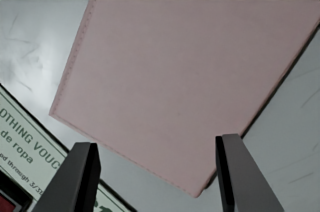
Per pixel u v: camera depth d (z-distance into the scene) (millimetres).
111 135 247
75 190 114
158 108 227
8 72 259
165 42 207
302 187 234
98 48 220
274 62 195
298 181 233
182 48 206
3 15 238
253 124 224
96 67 226
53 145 275
